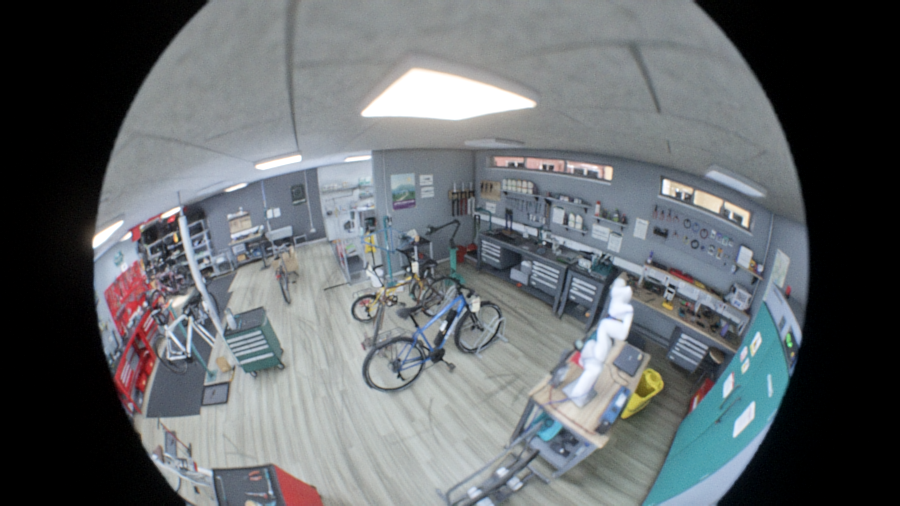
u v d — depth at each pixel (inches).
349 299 158.22
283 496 20.69
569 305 136.12
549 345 113.75
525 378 95.19
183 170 26.17
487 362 106.38
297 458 50.43
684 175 67.22
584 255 137.03
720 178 30.96
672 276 79.00
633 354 56.33
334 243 220.89
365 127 60.29
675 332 78.42
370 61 18.51
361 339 120.61
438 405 84.13
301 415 69.98
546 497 42.05
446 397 88.01
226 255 203.87
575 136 67.83
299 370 93.56
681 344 66.27
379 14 9.40
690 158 37.72
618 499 30.27
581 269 118.23
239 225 206.87
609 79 17.37
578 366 58.19
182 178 31.84
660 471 31.14
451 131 83.41
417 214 185.58
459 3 8.85
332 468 51.33
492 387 92.13
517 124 62.11
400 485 50.12
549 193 144.52
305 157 110.62
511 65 20.68
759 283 30.84
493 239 167.26
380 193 161.22
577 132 59.55
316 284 177.64
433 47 16.69
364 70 20.46
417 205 182.71
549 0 6.77
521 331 126.31
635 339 100.82
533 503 40.96
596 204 117.14
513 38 13.91
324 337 119.34
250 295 154.89
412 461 59.82
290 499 22.12
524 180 157.50
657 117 22.68
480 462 59.50
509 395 87.29
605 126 42.52
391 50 16.41
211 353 84.15
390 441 66.99
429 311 146.34
